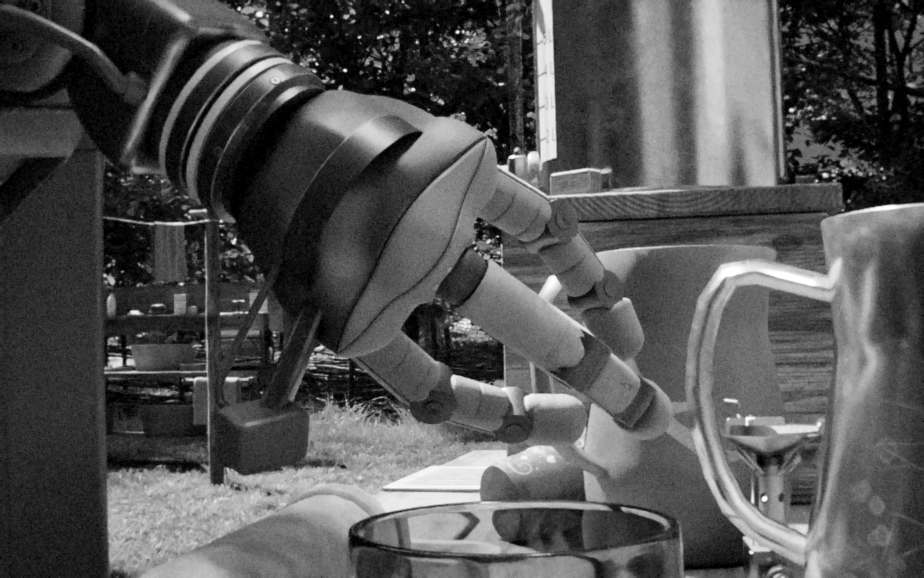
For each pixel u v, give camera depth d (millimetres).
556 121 916
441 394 436
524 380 848
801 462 798
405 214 351
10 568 617
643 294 614
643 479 599
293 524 415
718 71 866
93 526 633
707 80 864
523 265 851
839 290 363
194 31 360
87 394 636
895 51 18143
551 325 372
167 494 6607
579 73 894
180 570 333
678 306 606
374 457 8367
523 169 952
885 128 20823
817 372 798
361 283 360
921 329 332
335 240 357
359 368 11835
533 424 450
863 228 346
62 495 628
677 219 826
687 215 825
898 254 336
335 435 10133
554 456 696
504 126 14014
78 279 637
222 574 335
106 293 9047
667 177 859
